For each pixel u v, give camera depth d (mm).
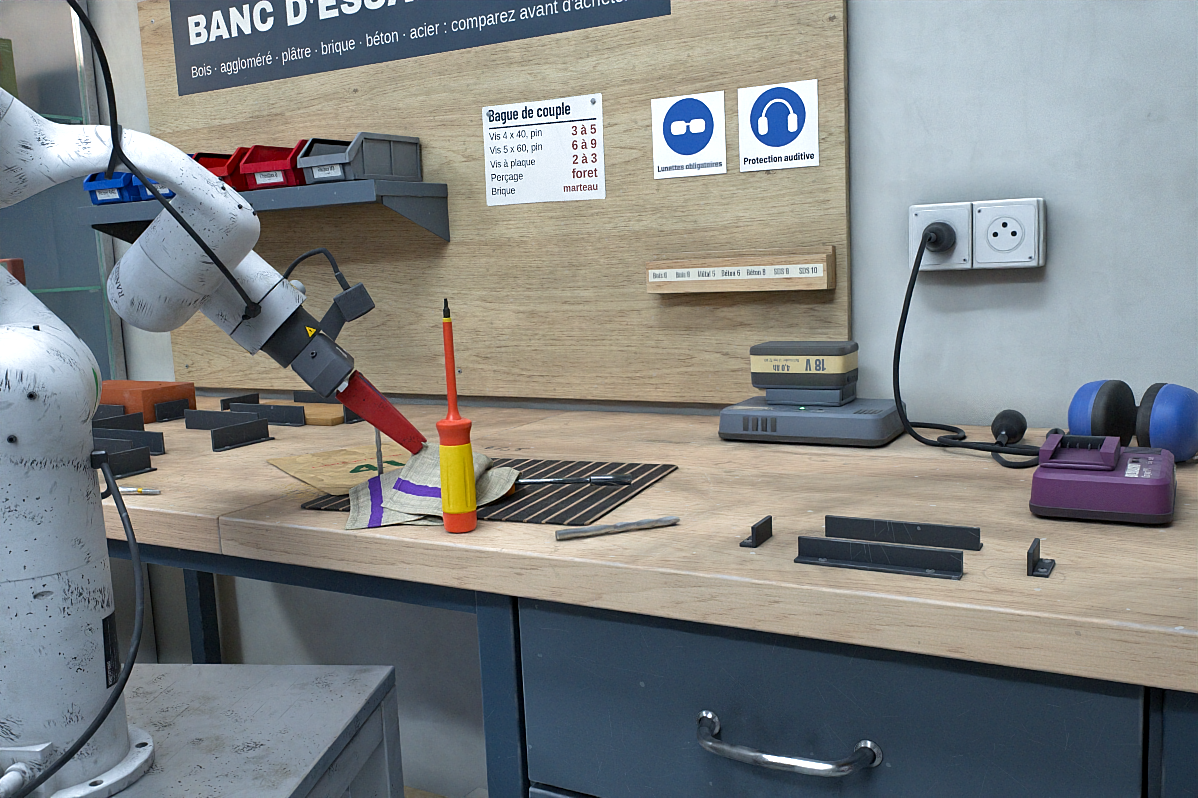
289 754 762
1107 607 689
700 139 1471
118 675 743
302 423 1628
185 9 1921
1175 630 648
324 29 1771
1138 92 1226
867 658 779
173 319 912
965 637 711
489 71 1625
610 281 1573
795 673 808
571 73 1556
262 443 1483
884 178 1380
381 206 1764
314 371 980
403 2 1685
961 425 1365
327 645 2004
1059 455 943
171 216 884
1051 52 1264
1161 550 804
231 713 837
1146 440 1064
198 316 2018
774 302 1453
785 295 1444
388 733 900
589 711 908
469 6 1626
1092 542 833
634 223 1540
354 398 1007
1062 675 713
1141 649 659
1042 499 900
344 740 803
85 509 709
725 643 834
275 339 994
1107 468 894
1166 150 1221
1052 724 721
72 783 708
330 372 979
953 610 713
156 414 1736
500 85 1619
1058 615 681
